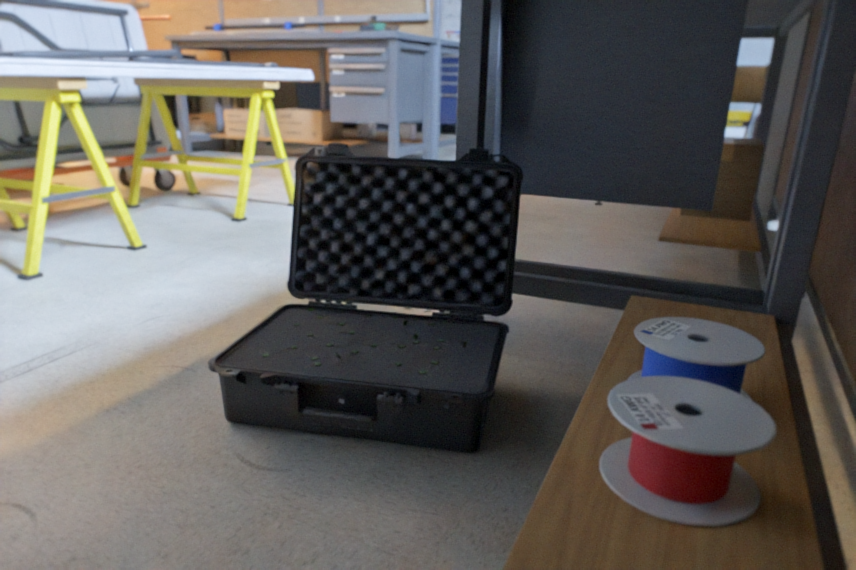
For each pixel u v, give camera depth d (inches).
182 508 34.00
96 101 113.52
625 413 25.92
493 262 49.73
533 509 25.26
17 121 100.69
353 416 38.32
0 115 98.52
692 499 25.43
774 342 42.24
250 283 71.53
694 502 25.50
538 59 54.93
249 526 32.69
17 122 100.68
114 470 37.17
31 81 70.74
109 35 116.28
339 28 176.16
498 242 49.63
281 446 39.90
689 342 33.22
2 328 57.66
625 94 52.88
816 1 60.27
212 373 49.59
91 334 56.66
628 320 45.73
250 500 34.74
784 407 33.68
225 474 36.98
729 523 24.52
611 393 27.58
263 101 103.74
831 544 24.42
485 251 49.85
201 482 36.21
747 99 137.01
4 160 97.73
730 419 25.60
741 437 24.30
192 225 99.10
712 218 81.60
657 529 24.25
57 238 89.80
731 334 34.39
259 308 63.79
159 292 68.02
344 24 175.19
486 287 49.63
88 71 71.22
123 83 118.68
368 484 36.26
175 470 37.27
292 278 52.02
